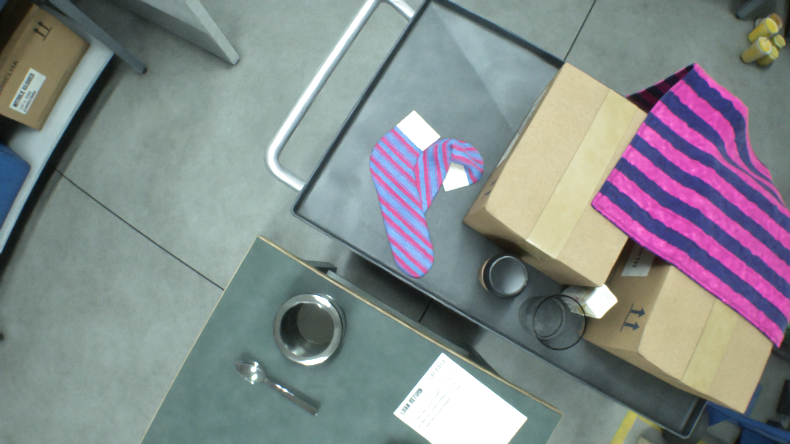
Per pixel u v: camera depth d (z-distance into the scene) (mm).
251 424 720
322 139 1610
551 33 1652
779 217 486
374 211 663
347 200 666
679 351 474
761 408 1444
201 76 1653
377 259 653
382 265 632
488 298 644
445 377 725
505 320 639
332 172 672
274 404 724
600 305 540
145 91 1651
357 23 660
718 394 465
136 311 1540
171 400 727
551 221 516
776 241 484
